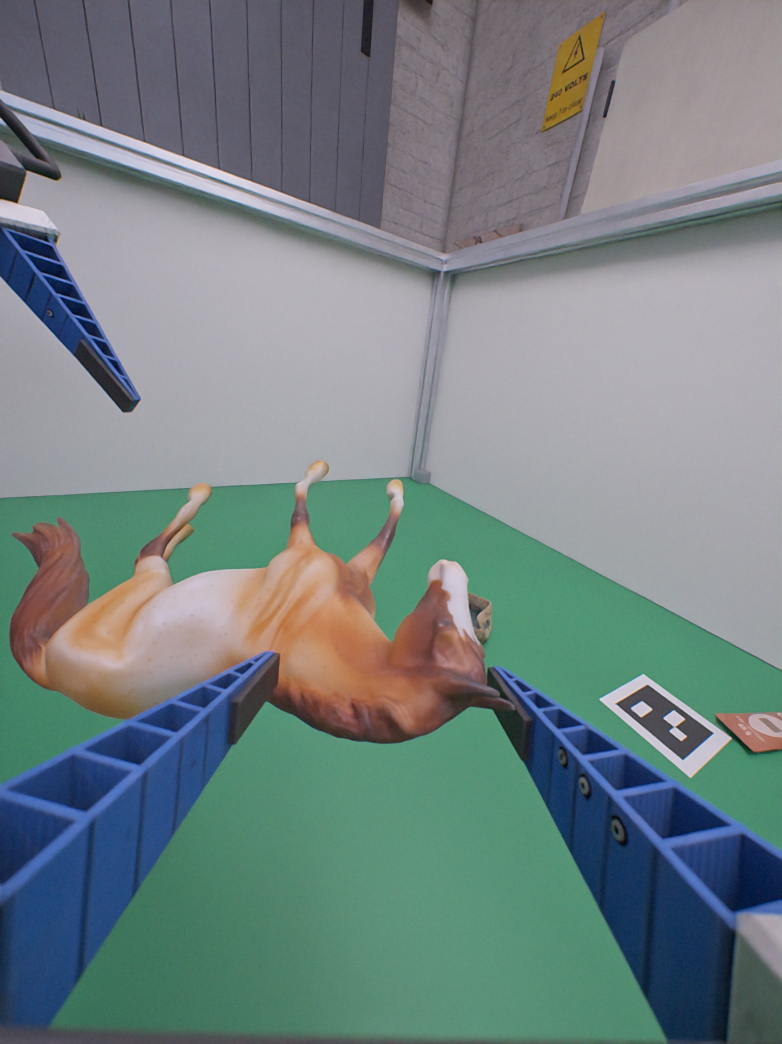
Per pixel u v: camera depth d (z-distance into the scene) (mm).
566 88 1274
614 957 226
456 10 1531
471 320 932
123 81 1122
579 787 64
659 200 535
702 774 349
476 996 205
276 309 815
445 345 1027
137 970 198
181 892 229
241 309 780
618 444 662
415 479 1165
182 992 193
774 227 467
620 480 667
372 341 960
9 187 153
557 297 728
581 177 1268
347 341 926
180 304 723
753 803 328
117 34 1080
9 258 153
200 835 257
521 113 1438
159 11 1103
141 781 52
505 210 1553
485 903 242
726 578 551
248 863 246
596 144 1215
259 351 830
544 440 792
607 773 67
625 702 420
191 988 195
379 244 838
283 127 1356
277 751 319
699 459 563
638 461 637
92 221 618
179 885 232
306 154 1422
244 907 226
